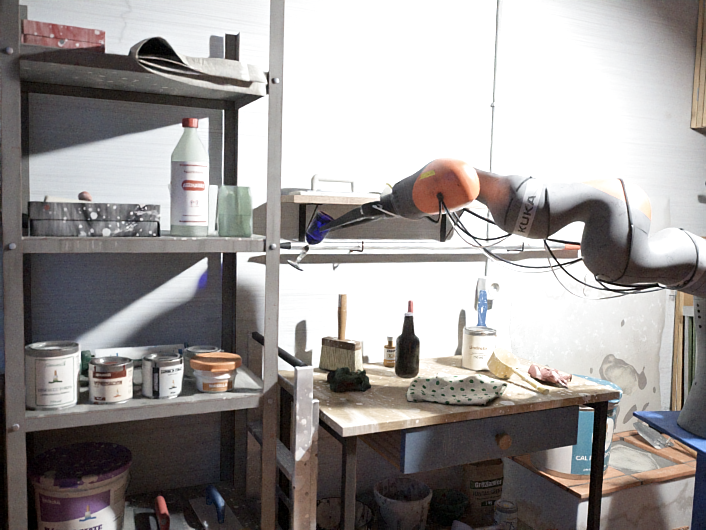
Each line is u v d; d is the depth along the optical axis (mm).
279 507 1834
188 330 1732
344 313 1798
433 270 2044
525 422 1592
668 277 1437
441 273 2057
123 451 1491
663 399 2556
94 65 1196
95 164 1596
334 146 1862
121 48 1598
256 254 1793
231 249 1338
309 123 1824
